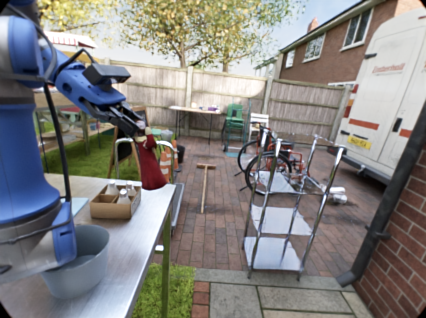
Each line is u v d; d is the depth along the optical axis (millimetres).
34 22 337
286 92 4831
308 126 5121
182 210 2020
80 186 693
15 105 204
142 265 420
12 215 217
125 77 436
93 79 348
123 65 4583
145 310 1080
